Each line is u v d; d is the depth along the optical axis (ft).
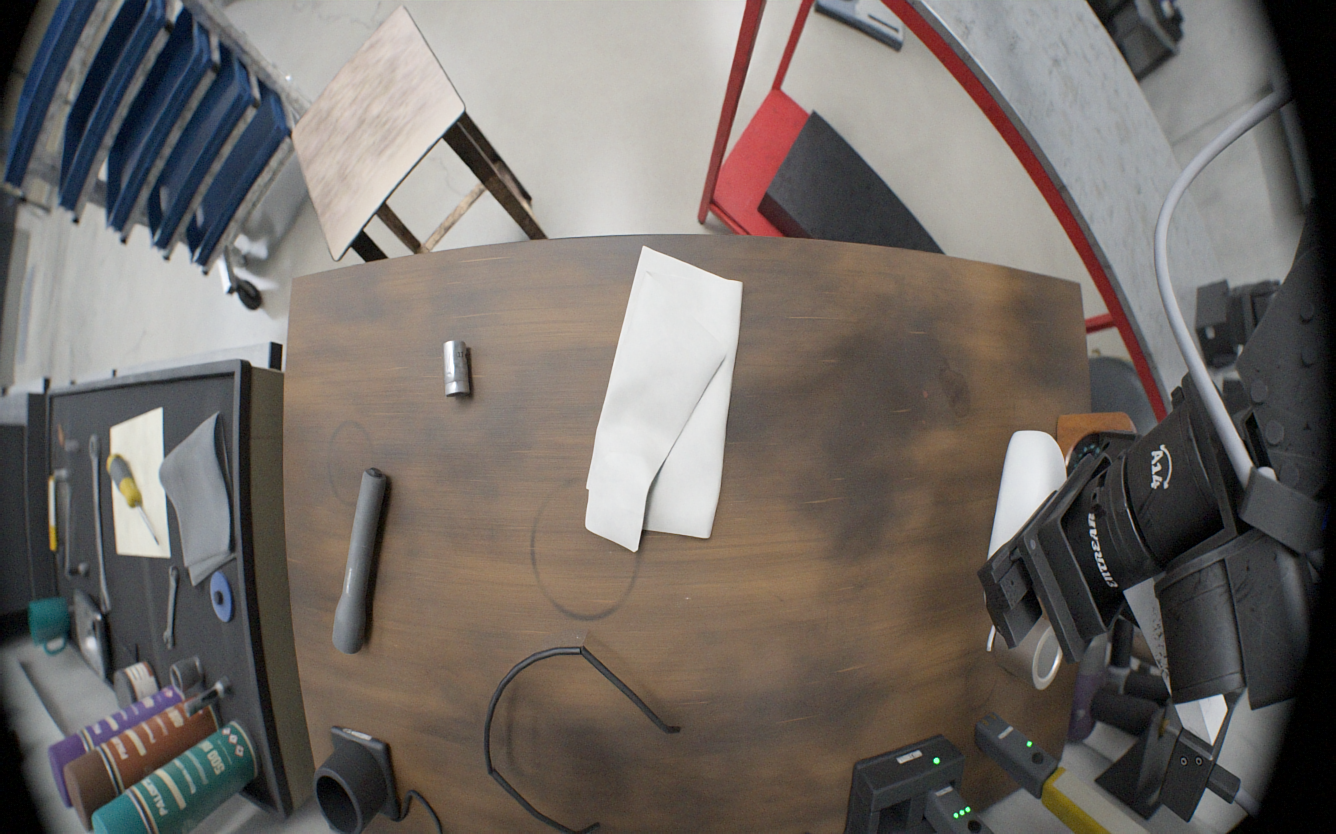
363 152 1.624
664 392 1.104
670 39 4.354
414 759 1.107
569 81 4.319
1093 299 4.232
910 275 1.195
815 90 4.329
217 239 3.220
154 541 1.032
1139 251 1.100
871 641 1.135
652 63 4.333
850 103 4.325
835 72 4.348
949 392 1.176
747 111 4.304
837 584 1.145
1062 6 1.171
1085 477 0.524
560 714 1.123
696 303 1.162
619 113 4.295
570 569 1.147
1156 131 1.149
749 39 1.967
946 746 1.026
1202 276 1.106
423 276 1.190
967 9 1.144
